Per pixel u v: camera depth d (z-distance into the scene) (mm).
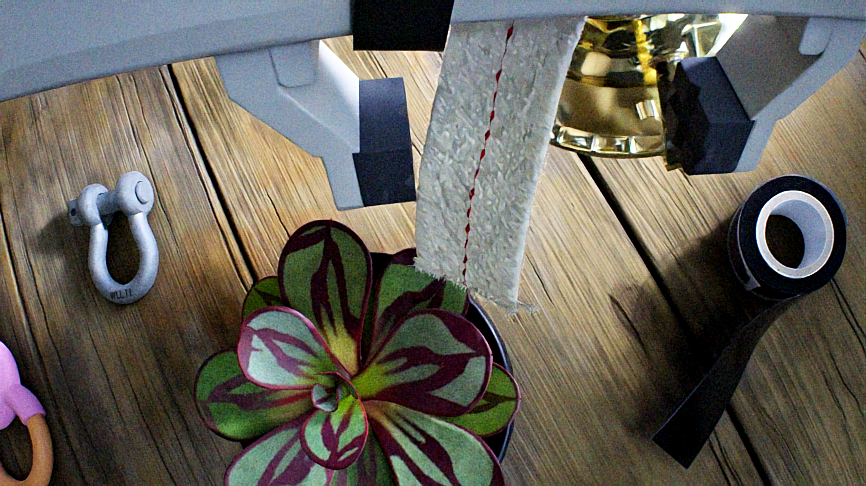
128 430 300
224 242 302
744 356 224
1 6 66
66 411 312
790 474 222
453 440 169
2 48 71
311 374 185
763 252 215
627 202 259
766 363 234
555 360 256
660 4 77
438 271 143
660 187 257
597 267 258
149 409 298
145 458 295
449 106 123
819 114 243
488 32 115
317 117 101
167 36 74
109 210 309
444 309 179
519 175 118
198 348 296
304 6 73
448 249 137
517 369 259
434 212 133
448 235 134
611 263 257
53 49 73
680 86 120
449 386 167
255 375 180
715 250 247
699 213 251
